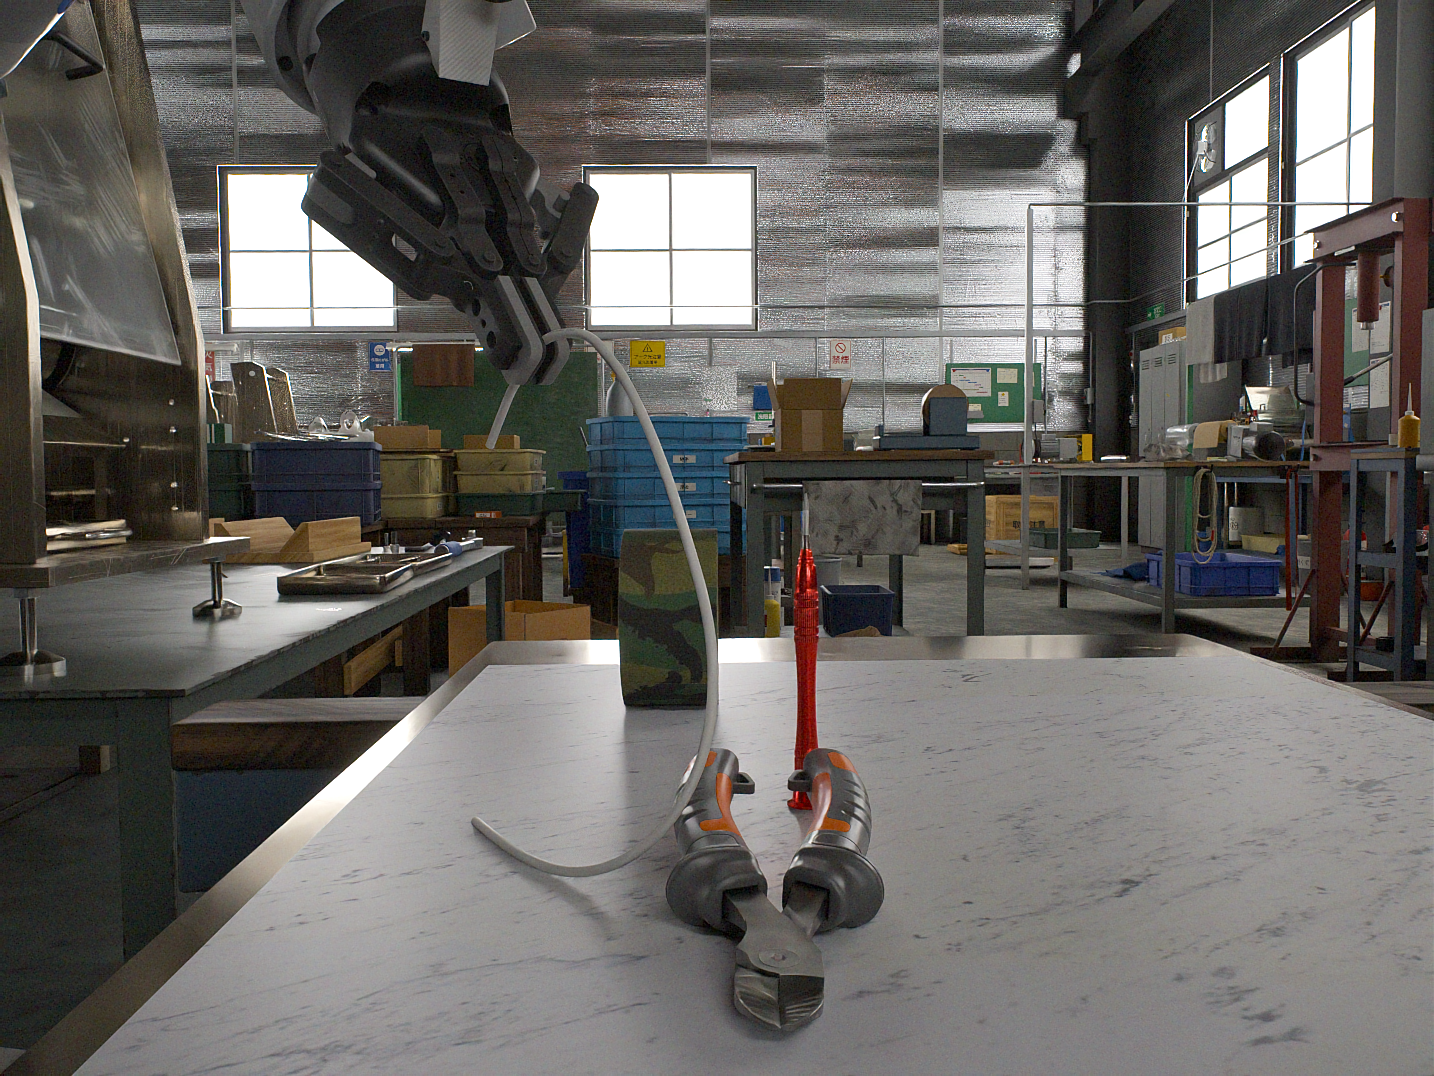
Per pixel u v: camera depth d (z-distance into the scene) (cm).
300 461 391.6
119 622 140.2
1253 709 71.2
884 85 1357.1
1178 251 1218.4
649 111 1351.4
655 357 1364.0
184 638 126.0
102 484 139.0
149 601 163.3
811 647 50.8
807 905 36.1
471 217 48.5
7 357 105.9
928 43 1356.2
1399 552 405.7
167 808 98.7
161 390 142.9
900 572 430.7
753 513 309.4
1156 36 1269.8
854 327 1368.9
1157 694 76.2
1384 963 34.7
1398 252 448.1
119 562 115.5
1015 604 736.5
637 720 69.4
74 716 98.5
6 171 106.1
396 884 42.0
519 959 35.5
